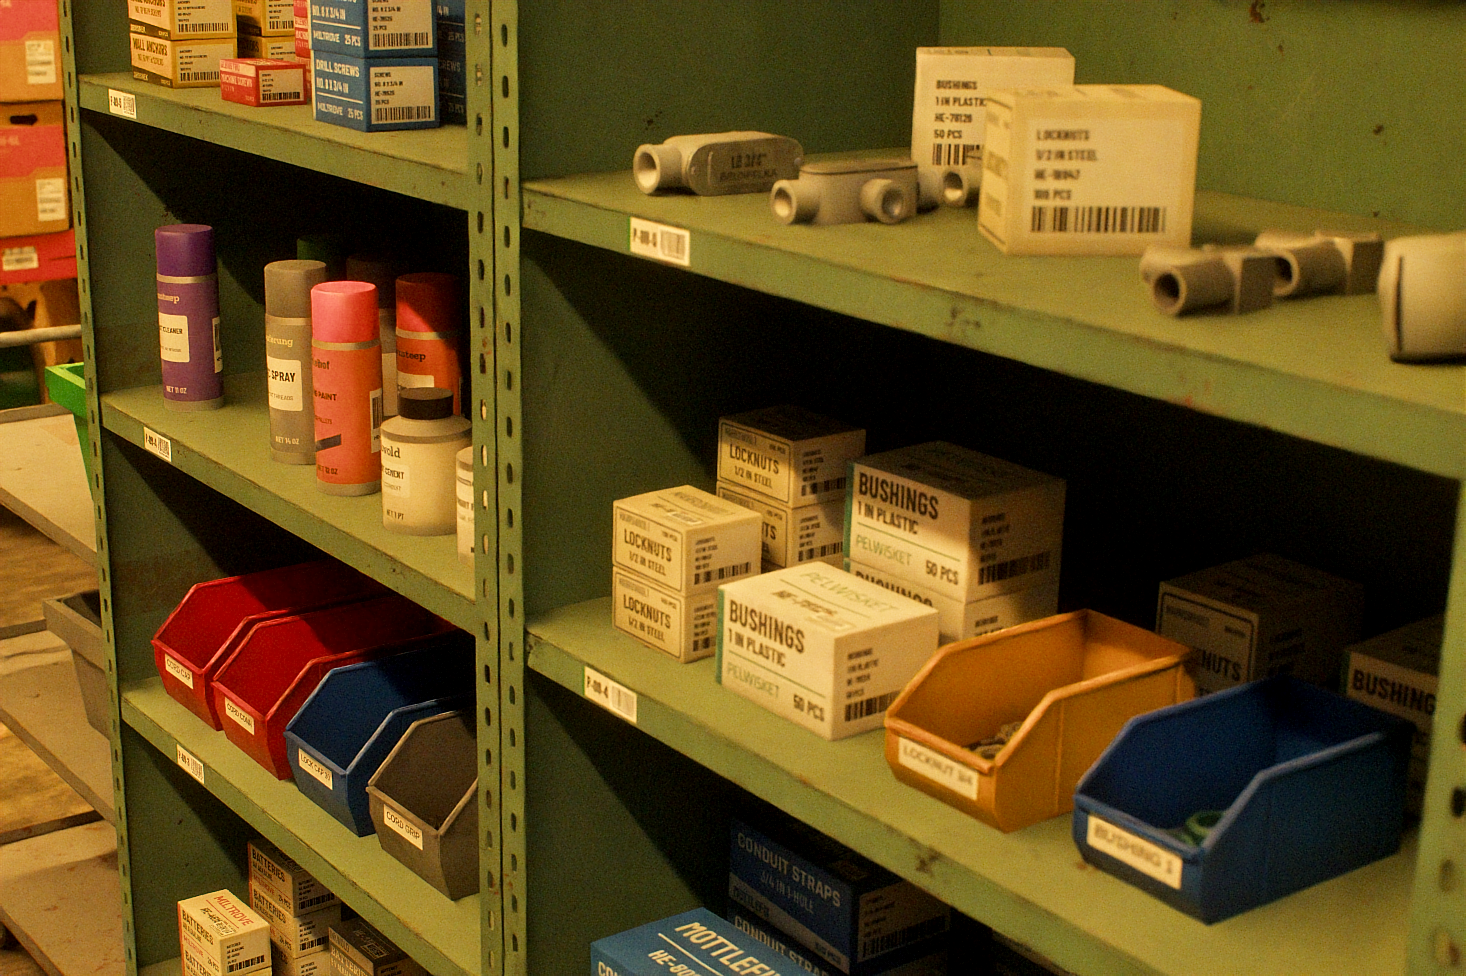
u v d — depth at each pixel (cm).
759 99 179.7
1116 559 182.6
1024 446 189.4
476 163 168.4
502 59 162.9
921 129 166.5
